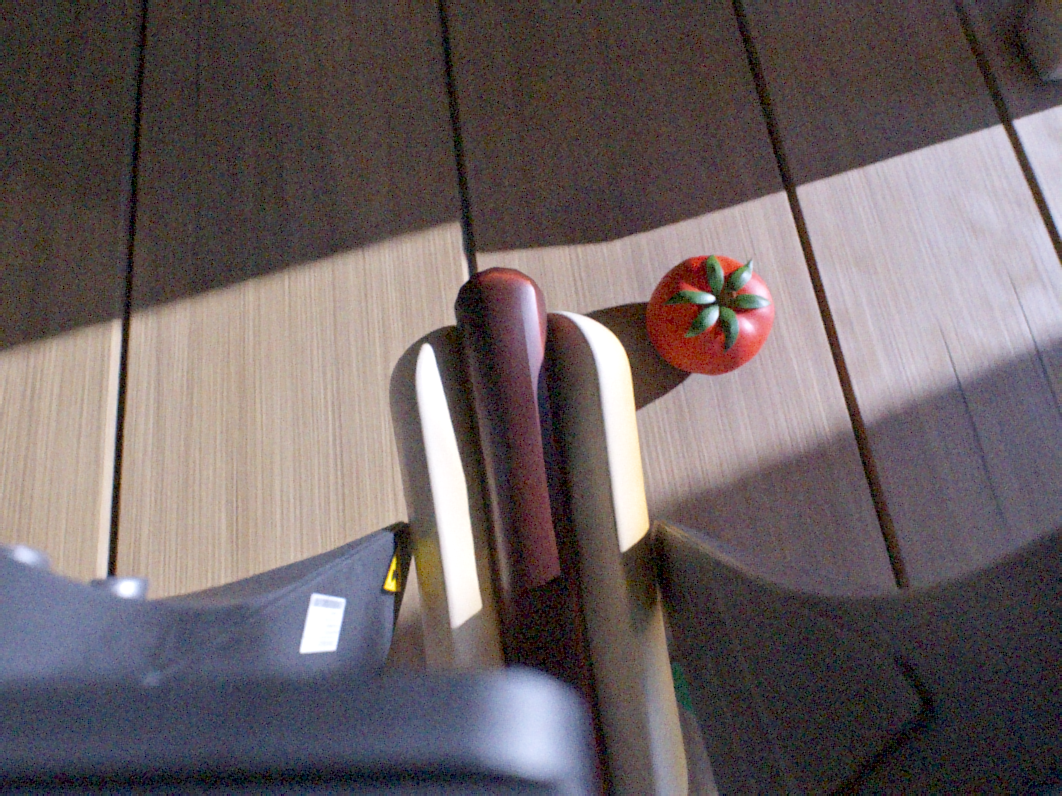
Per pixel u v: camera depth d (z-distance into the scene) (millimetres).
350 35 296
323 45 293
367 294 258
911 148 312
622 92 303
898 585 249
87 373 237
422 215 272
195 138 271
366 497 234
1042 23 324
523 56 303
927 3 343
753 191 294
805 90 316
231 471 232
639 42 313
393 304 258
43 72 273
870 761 56
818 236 290
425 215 272
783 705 73
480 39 303
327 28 296
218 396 239
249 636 64
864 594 62
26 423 229
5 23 278
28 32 278
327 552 99
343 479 235
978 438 268
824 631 63
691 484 249
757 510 248
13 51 274
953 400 272
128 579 58
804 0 334
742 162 298
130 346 241
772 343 271
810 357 271
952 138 316
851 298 282
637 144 295
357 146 278
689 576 110
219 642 58
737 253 283
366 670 106
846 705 59
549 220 277
